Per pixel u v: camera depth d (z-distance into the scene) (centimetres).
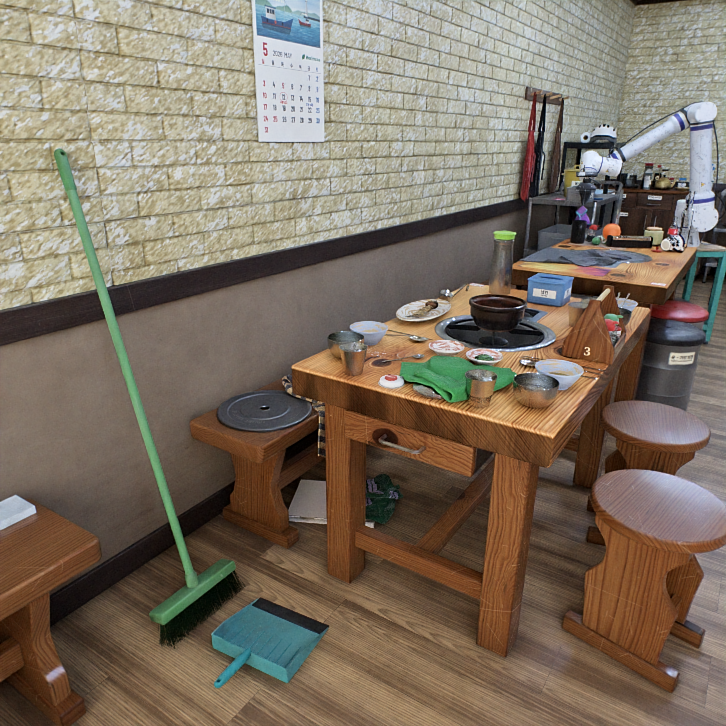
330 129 227.6
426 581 185.3
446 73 294.7
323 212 234.8
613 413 198.6
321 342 251.2
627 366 276.2
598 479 159.9
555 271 277.4
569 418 133.6
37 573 123.6
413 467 249.5
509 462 139.5
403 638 164.1
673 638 165.0
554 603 177.0
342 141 236.6
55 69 138.6
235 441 179.5
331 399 155.2
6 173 135.0
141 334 173.8
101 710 142.7
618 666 156.0
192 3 165.7
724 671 154.8
